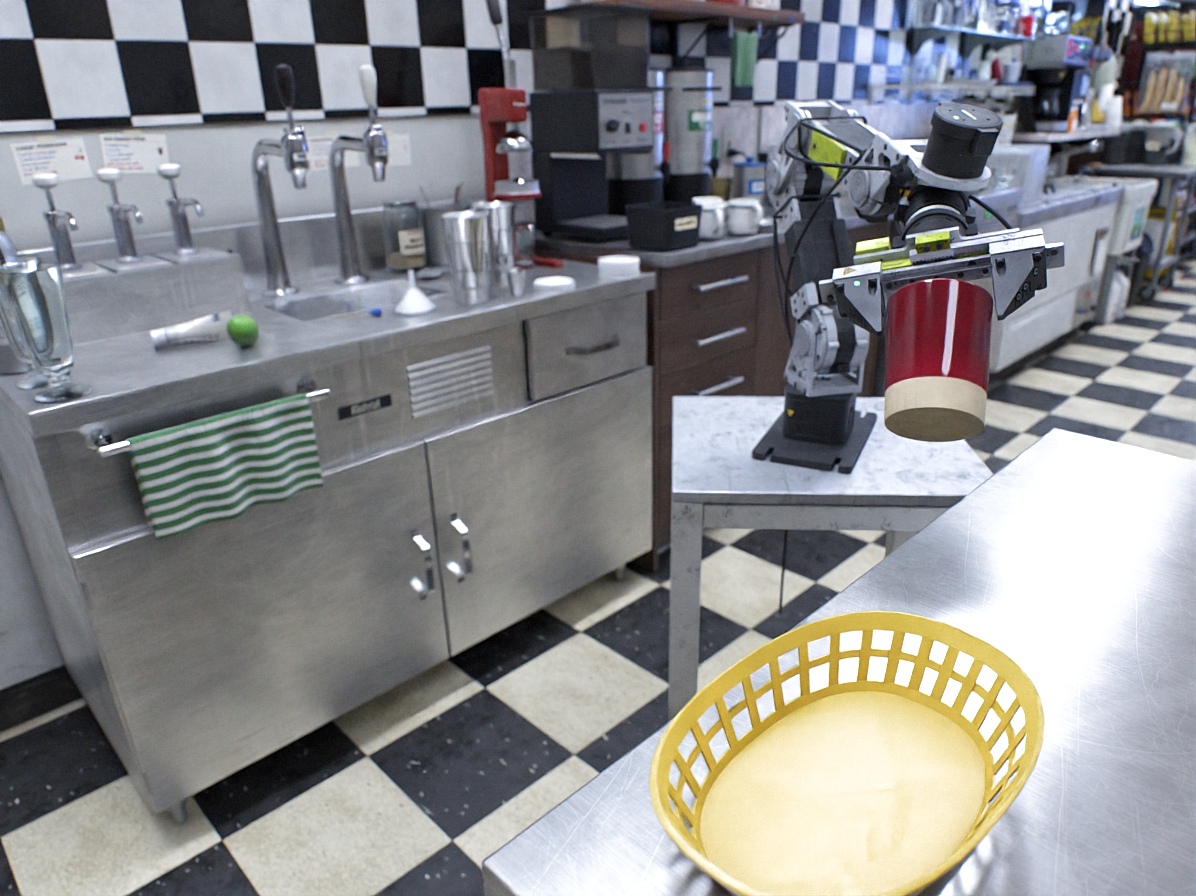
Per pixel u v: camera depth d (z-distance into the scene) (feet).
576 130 6.844
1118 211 14.473
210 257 5.296
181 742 4.643
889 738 1.499
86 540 4.078
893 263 2.438
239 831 4.971
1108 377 12.695
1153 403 11.576
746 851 1.277
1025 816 1.333
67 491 3.957
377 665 5.507
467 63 7.039
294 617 4.958
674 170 8.372
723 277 7.233
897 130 12.415
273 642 4.900
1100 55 15.342
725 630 6.803
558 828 1.338
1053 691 1.616
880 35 11.439
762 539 8.208
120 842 4.899
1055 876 1.226
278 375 4.465
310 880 4.642
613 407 6.499
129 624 4.263
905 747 1.476
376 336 4.824
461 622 5.950
